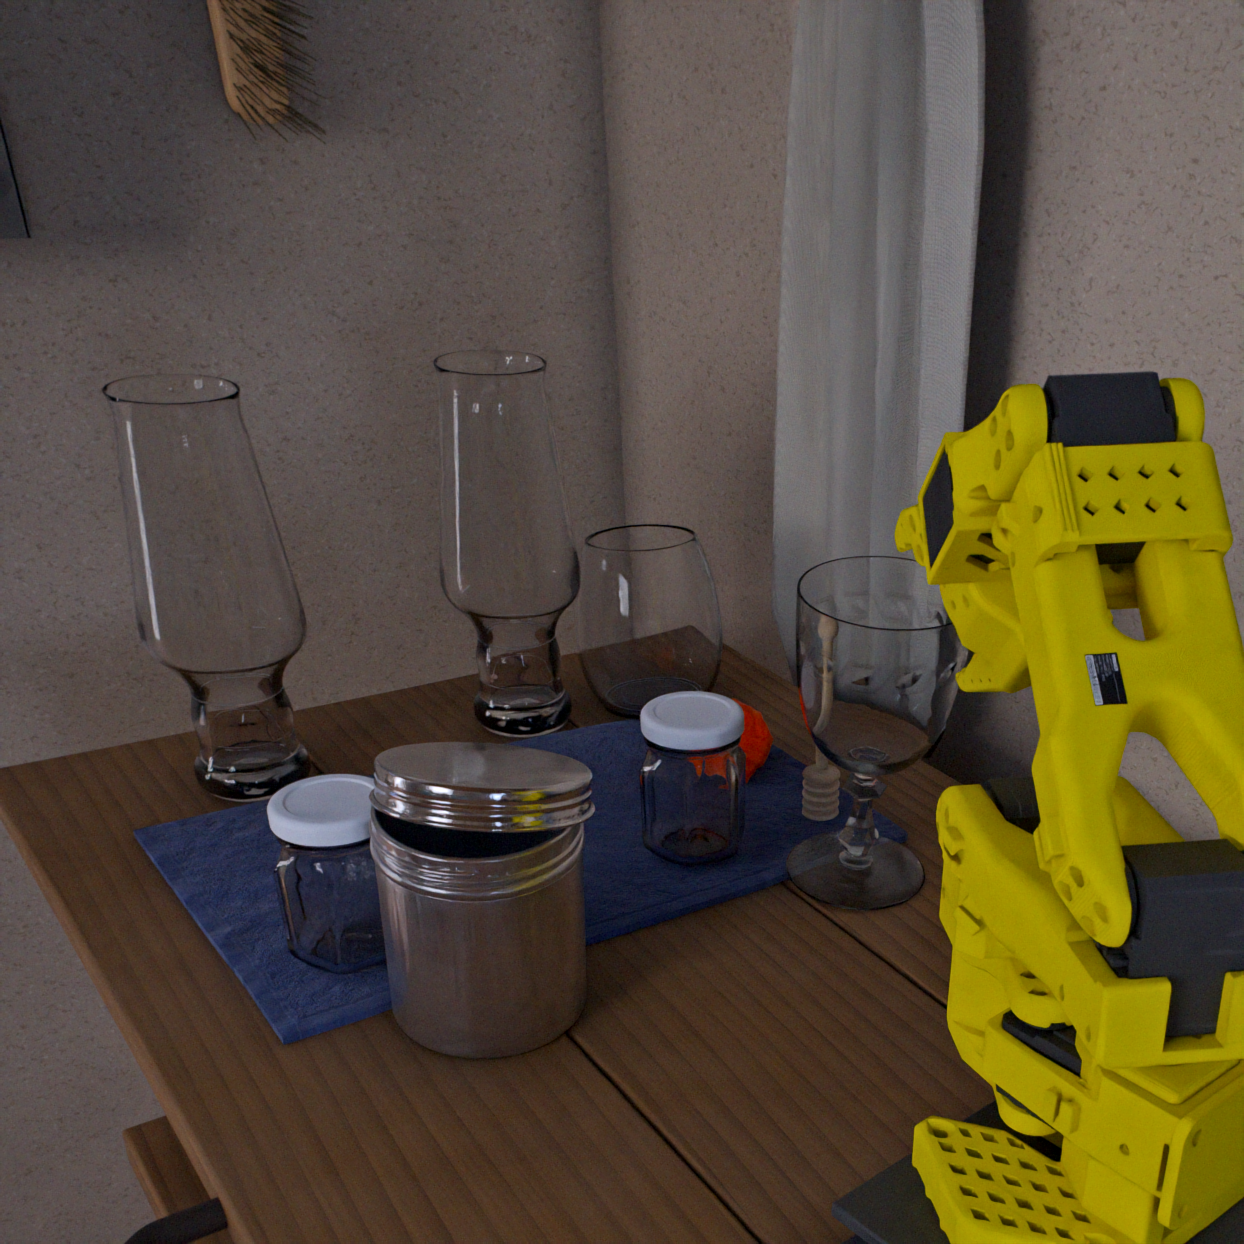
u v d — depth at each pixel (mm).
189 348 1075
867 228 858
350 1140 586
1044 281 845
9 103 970
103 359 1050
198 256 1055
